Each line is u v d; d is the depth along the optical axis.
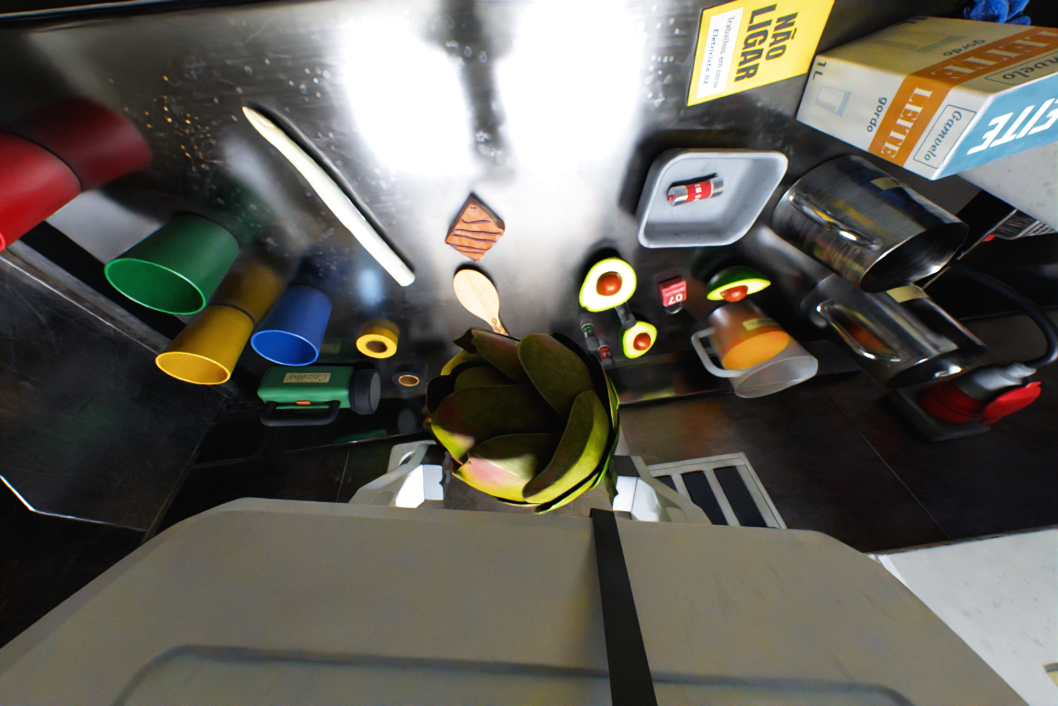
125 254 0.289
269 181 0.333
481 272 0.457
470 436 0.127
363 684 0.058
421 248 0.416
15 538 0.453
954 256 0.560
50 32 0.238
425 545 0.083
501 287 0.483
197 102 0.278
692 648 0.064
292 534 0.083
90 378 0.409
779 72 0.310
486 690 0.058
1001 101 0.204
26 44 0.241
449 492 0.562
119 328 0.445
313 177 0.317
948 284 0.712
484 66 0.283
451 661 0.060
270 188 0.339
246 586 0.070
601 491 0.546
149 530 0.449
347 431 0.628
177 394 0.508
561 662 0.061
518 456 0.125
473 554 0.081
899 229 0.319
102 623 0.060
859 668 0.062
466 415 0.126
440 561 0.079
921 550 0.355
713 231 0.417
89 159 0.301
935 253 0.351
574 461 0.124
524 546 0.084
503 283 0.478
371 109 0.297
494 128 0.321
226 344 0.422
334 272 0.428
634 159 0.361
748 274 0.463
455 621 0.066
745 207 0.391
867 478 0.532
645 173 0.375
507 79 0.292
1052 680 0.288
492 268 0.454
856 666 0.063
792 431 0.591
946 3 0.287
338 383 0.548
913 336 0.456
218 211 0.350
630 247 0.455
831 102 0.302
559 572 0.078
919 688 0.060
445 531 0.087
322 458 0.619
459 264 0.442
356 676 0.059
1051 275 0.719
